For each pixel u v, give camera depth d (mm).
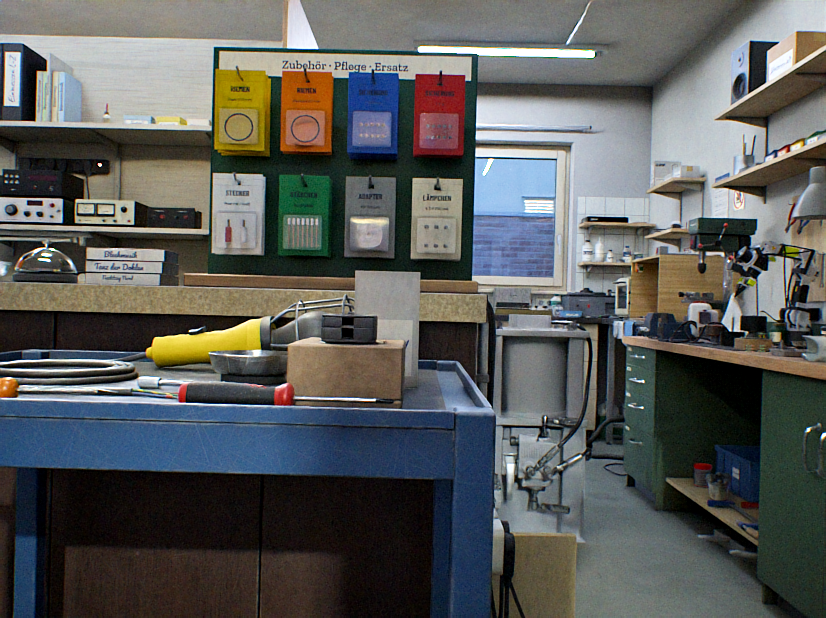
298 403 591
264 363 734
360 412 510
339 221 1160
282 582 1065
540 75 5762
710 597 2501
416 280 747
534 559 1309
